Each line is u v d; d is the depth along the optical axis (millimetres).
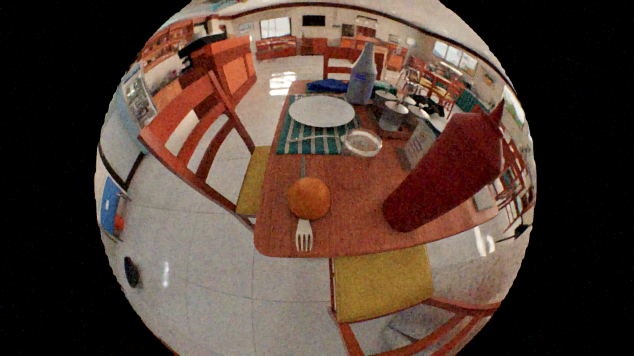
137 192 1035
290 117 379
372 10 2681
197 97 347
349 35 3994
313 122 347
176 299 546
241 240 887
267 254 193
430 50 3356
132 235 710
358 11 2884
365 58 301
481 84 1706
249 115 1753
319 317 639
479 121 62
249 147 714
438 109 392
